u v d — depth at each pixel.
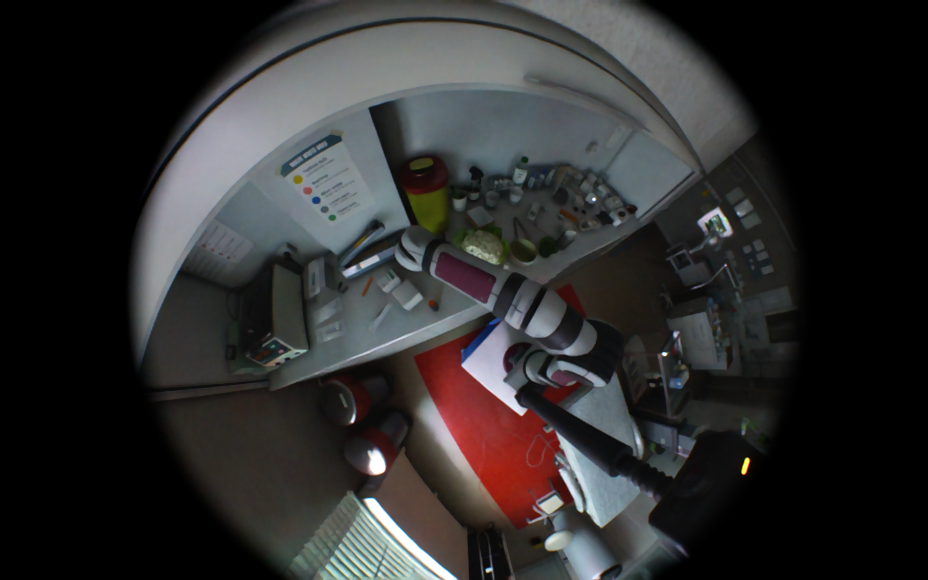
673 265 1.986
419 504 0.748
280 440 0.365
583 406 0.817
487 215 0.748
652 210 0.768
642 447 0.642
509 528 0.859
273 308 0.409
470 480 1.140
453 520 0.839
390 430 0.991
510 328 0.722
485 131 0.511
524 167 0.745
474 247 0.564
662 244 2.263
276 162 0.173
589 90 0.072
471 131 0.495
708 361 0.910
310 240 0.583
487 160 0.674
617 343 0.130
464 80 0.063
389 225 0.627
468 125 0.464
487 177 0.787
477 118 0.442
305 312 0.617
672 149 0.158
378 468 0.672
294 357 0.547
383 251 0.646
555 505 0.824
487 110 0.415
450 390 1.449
